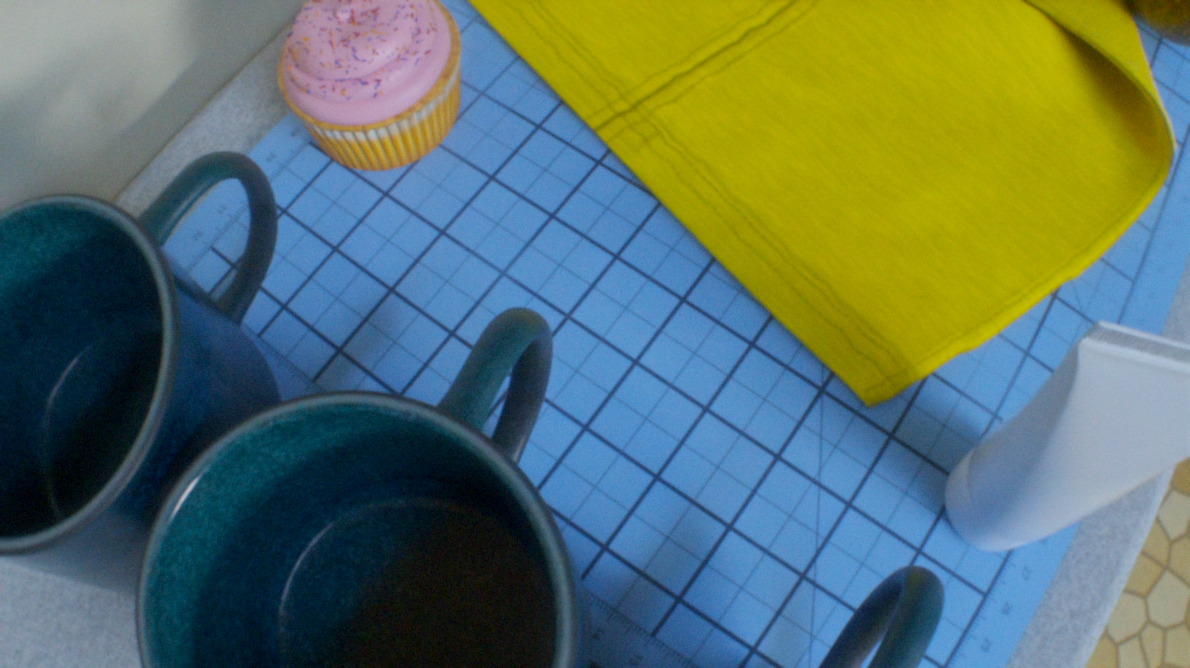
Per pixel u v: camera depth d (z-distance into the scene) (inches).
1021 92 12.34
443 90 11.21
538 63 12.56
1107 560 9.98
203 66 13.97
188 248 11.64
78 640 9.62
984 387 10.81
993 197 11.72
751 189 11.74
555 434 10.63
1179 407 6.50
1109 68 12.68
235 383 9.06
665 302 11.28
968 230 11.51
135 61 12.56
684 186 11.76
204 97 14.43
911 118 12.21
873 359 10.80
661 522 10.22
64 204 8.30
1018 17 12.24
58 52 11.09
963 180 11.82
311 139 12.29
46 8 10.44
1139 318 11.16
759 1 12.93
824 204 11.65
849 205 11.65
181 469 8.00
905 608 7.09
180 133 12.61
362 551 9.82
